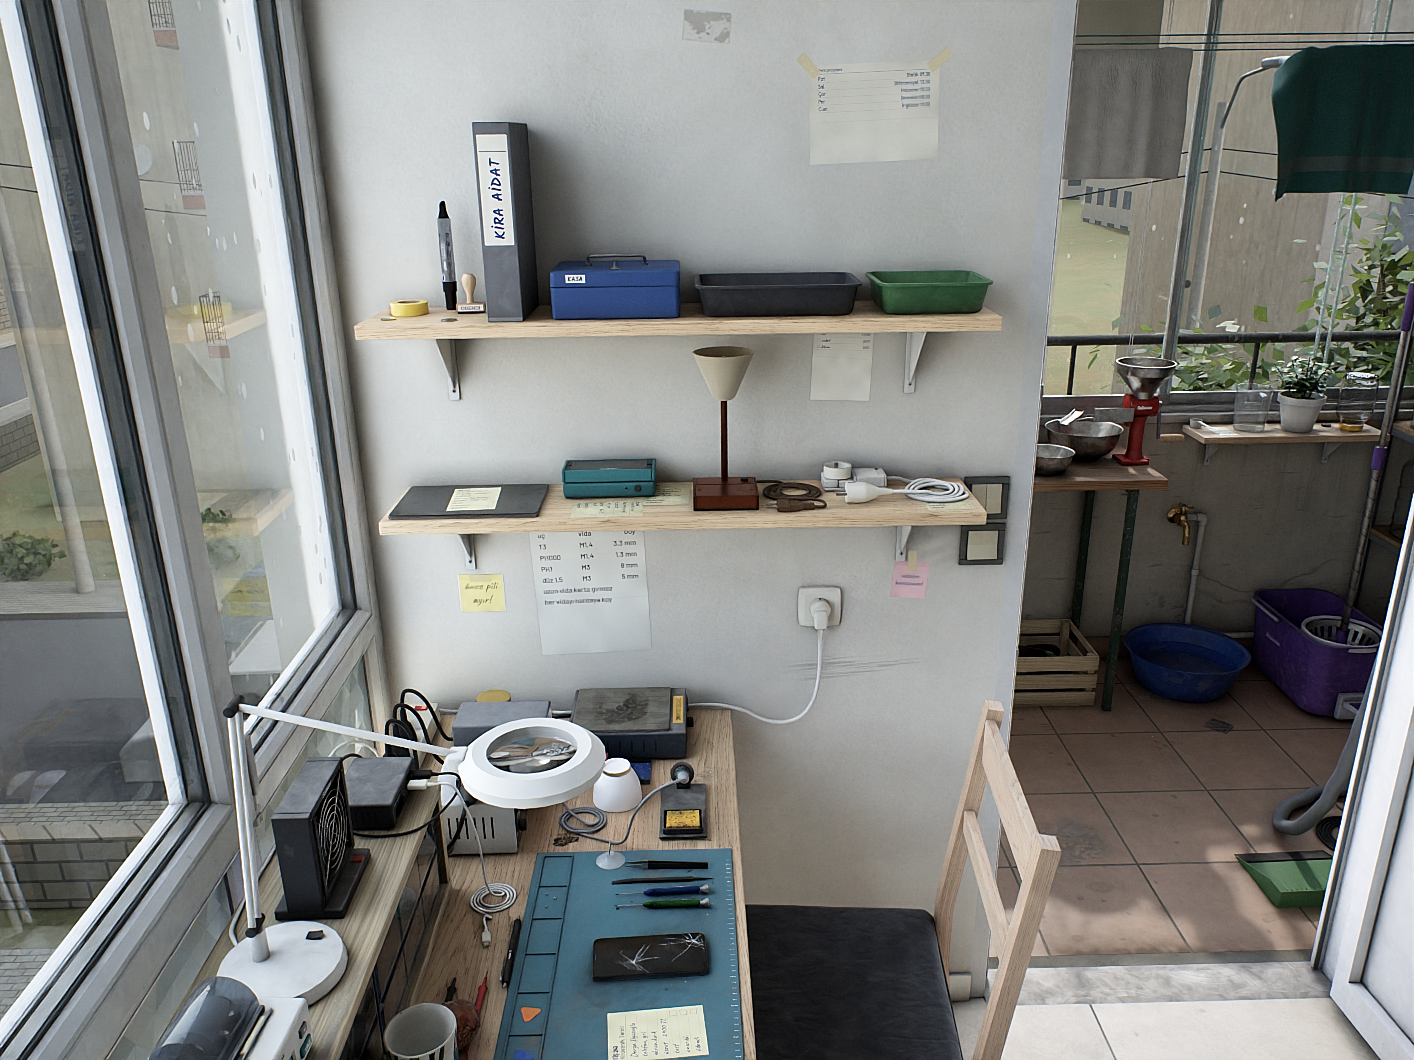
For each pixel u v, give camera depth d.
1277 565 3.859
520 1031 1.345
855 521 1.800
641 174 1.795
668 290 1.689
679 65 1.739
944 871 1.983
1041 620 3.837
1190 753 3.338
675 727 1.930
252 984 1.147
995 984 1.598
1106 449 3.430
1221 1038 2.287
